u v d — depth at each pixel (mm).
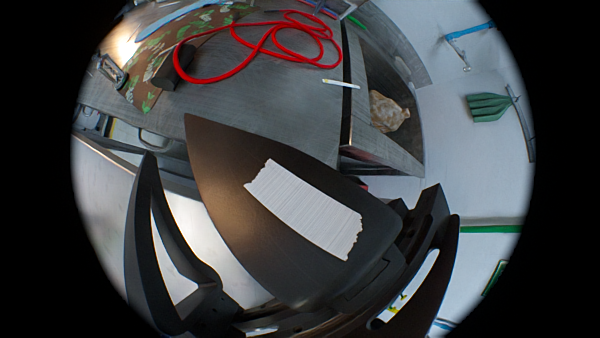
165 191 73
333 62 218
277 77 164
